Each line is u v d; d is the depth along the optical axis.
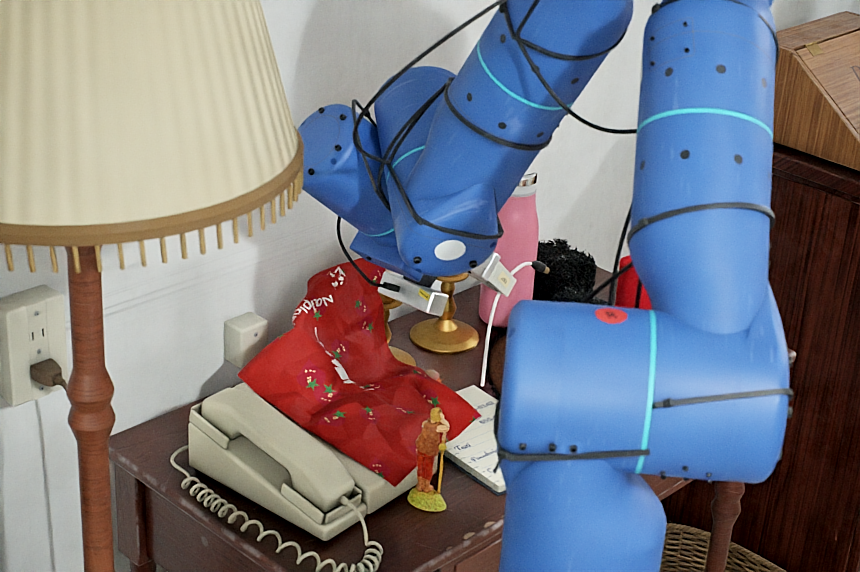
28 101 1.059
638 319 1.070
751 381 1.038
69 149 1.068
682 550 2.654
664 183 1.104
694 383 1.039
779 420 1.037
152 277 1.716
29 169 1.068
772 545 2.625
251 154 1.155
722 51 1.122
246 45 1.150
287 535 1.578
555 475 1.070
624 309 1.087
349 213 1.566
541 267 1.814
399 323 2.026
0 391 1.598
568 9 1.247
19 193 1.071
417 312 2.058
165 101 1.089
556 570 1.105
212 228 1.757
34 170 1.068
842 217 2.340
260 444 1.592
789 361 1.067
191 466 1.671
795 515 2.570
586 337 1.054
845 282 2.369
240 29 1.143
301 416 1.661
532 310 1.075
